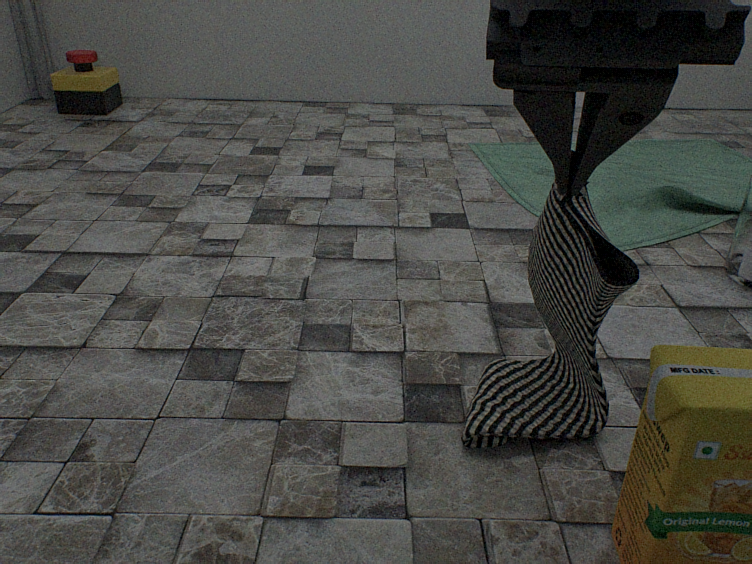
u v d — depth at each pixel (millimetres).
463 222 641
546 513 325
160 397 398
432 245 594
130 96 1057
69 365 425
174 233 605
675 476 248
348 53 1025
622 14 220
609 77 230
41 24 1001
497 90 1049
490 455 360
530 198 698
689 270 560
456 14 998
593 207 658
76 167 758
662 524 259
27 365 424
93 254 564
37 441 363
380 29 1008
